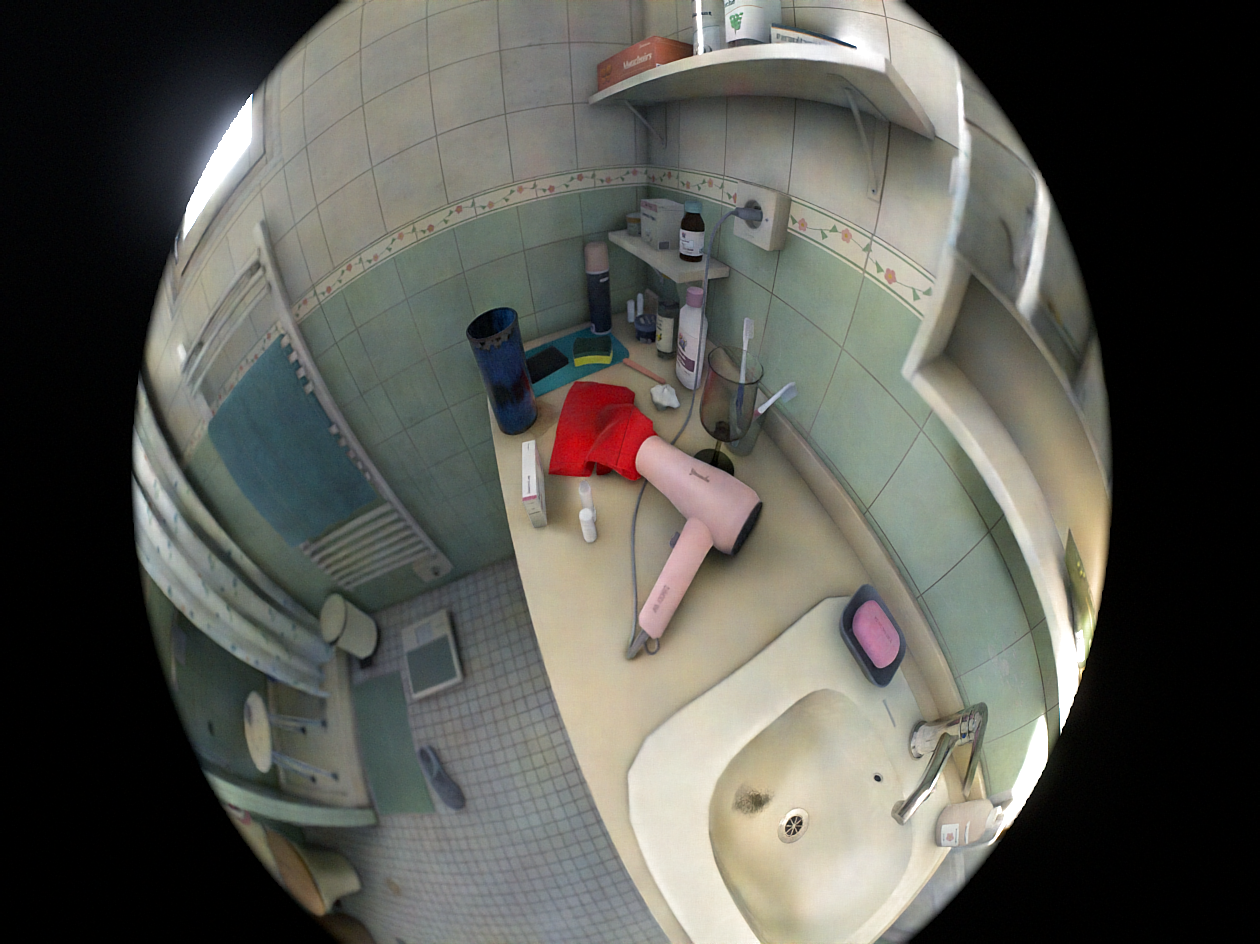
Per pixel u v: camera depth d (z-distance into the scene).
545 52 0.301
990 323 0.117
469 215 0.498
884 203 0.188
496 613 1.191
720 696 0.299
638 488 0.485
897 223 0.186
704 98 0.330
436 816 0.661
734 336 0.559
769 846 0.249
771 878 0.208
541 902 0.499
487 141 0.406
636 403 0.597
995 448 0.113
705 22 0.159
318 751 0.614
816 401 0.419
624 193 0.608
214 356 0.187
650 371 0.648
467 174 0.436
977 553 0.183
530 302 0.703
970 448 0.122
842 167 0.213
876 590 0.354
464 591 1.243
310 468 0.535
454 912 0.374
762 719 0.277
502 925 0.390
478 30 0.201
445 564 1.058
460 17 0.154
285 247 0.267
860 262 0.260
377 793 0.640
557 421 0.577
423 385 0.694
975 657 0.168
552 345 0.730
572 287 0.726
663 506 0.465
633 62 0.274
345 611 0.888
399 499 0.864
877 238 0.221
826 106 0.174
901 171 0.143
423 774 0.760
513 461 0.527
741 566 0.404
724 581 0.393
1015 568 0.119
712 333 0.622
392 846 0.500
